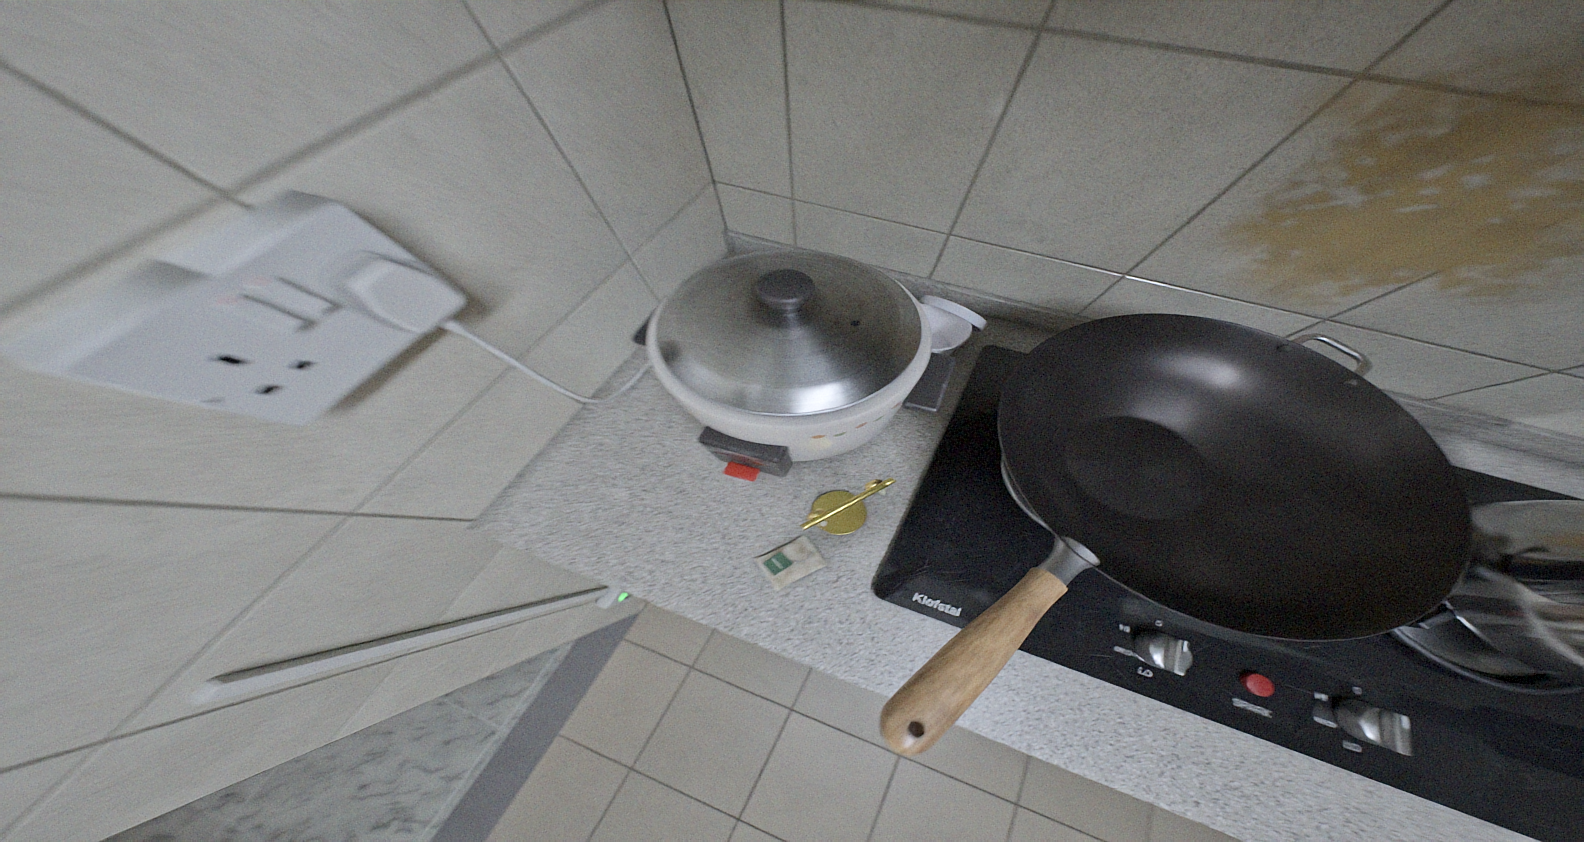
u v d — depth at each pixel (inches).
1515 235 11.63
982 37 11.45
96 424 7.56
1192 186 13.21
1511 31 8.52
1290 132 11.19
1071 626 14.90
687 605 15.45
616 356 19.91
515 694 41.79
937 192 16.47
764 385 11.30
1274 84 10.41
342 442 11.26
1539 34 8.45
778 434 12.22
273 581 11.43
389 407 11.89
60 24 5.68
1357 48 9.41
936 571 15.75
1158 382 15.88
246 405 8.29
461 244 11.48
